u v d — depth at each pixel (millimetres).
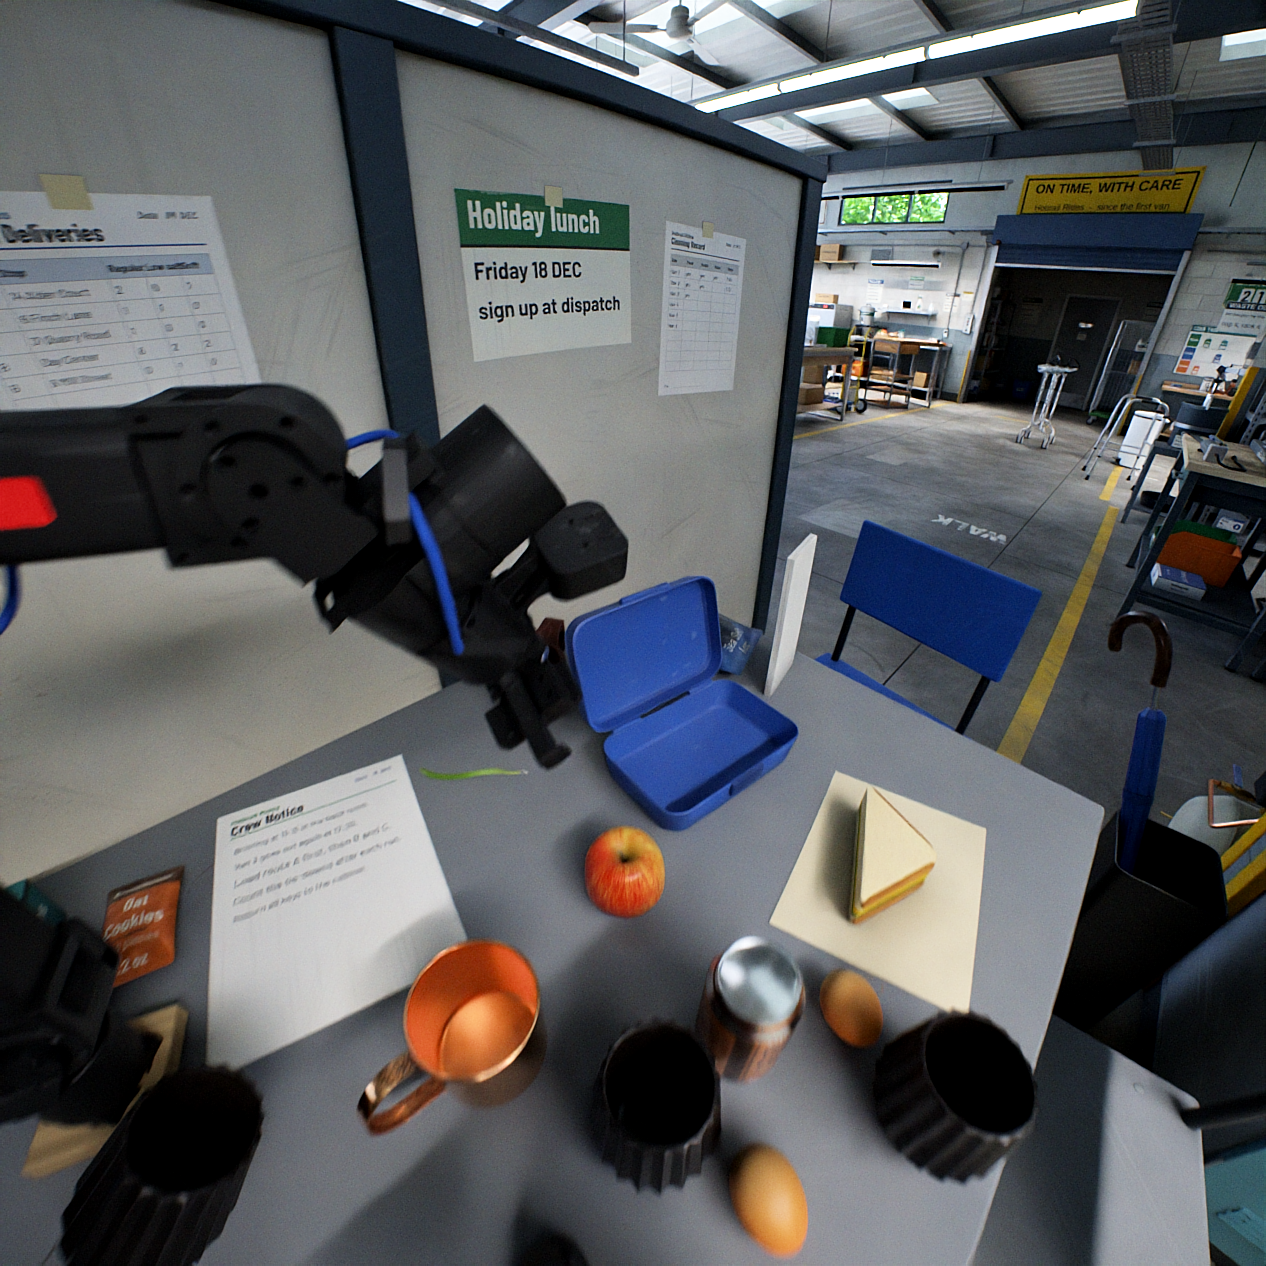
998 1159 264
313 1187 289
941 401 8644
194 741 581
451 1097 338
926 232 8032
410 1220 280
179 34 352
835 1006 366
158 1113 269
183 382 451
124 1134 227
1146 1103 512
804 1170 306
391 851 513
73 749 491
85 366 396
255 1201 281
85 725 492
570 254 682
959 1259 265
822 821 558
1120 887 772
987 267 7559
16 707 444
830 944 441
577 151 625
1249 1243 570
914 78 4859
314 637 647
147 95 355
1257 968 695
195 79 370
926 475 4408
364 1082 342
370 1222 278
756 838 542
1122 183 6069
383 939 435
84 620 462
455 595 241
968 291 7886
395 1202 287
